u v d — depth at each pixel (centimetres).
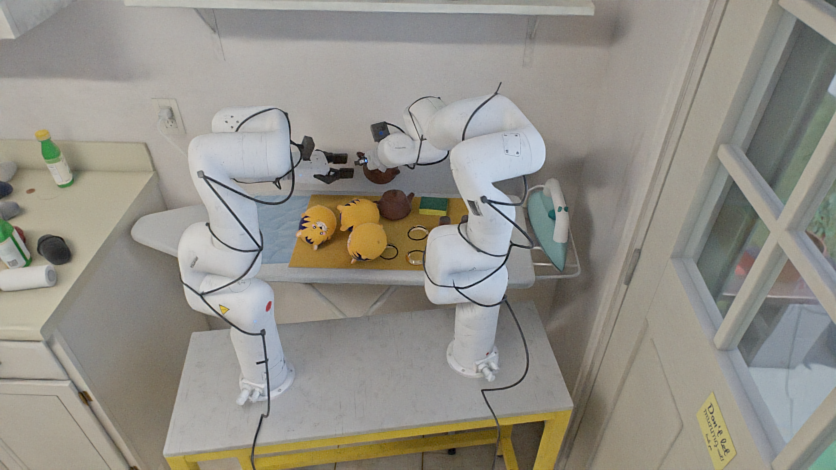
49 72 151.9
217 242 100.9
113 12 140.8
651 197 113.3
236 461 194.1
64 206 156.7
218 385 127.3
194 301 109.7
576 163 165.6
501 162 94.6
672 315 102.7
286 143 101.3
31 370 134.3
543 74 147.9
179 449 115.3
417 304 207.6
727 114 85.4
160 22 142.1
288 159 101.7
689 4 98.3
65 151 166.1
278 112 108.5
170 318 185.5
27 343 128.1
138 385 166.3
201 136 98.2
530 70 147.3
